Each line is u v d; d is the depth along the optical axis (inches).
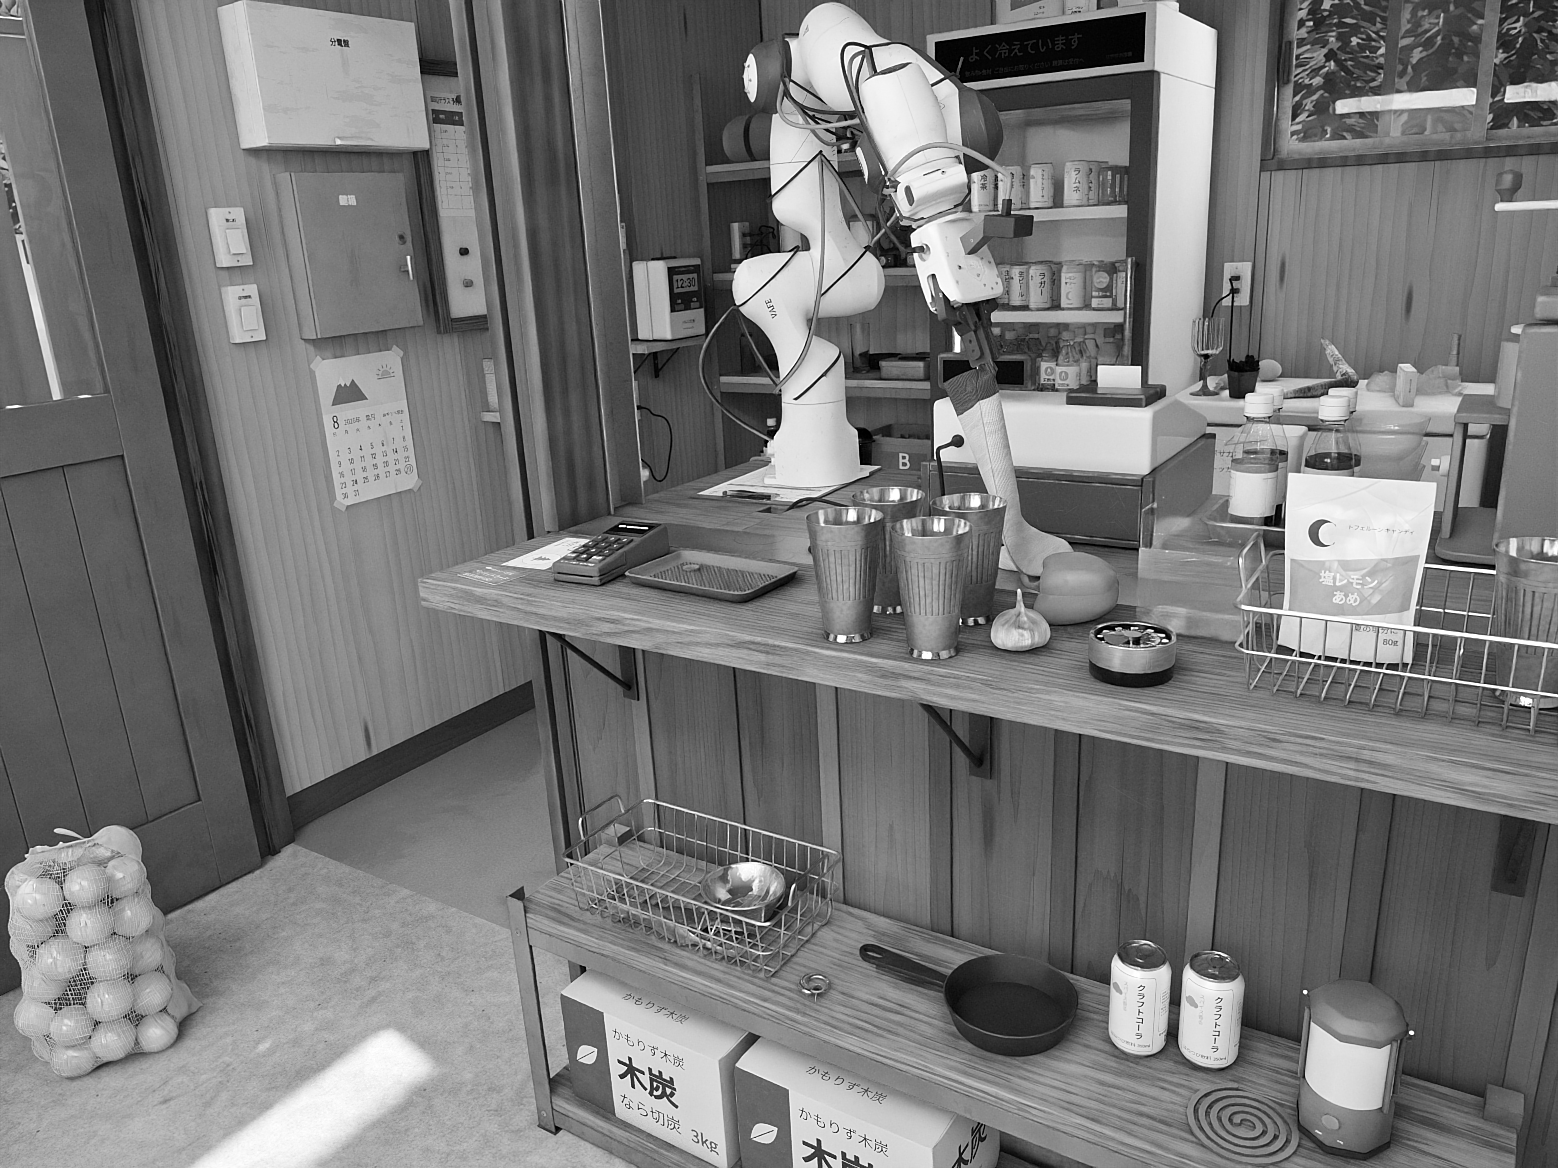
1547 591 36.65
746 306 74.39
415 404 115.15
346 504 109.49
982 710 44.38
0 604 82.46
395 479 113.95
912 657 46.30
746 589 55.74
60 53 80.44
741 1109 61.18
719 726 67.60
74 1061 75.71
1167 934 55.29
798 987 57.59
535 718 131.98
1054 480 60.54
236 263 95.98
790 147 71.39
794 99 62.28
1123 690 41.97
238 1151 69.94
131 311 86.89
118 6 84.77
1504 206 53.37
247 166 97.14
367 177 103.56
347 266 102.99
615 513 73.64
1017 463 62.20
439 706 122.69
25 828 85.84
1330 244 125.78
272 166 99.05
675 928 60.54
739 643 50.18
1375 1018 43.81
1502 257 117.44
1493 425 116.64
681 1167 64.16
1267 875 51.68
